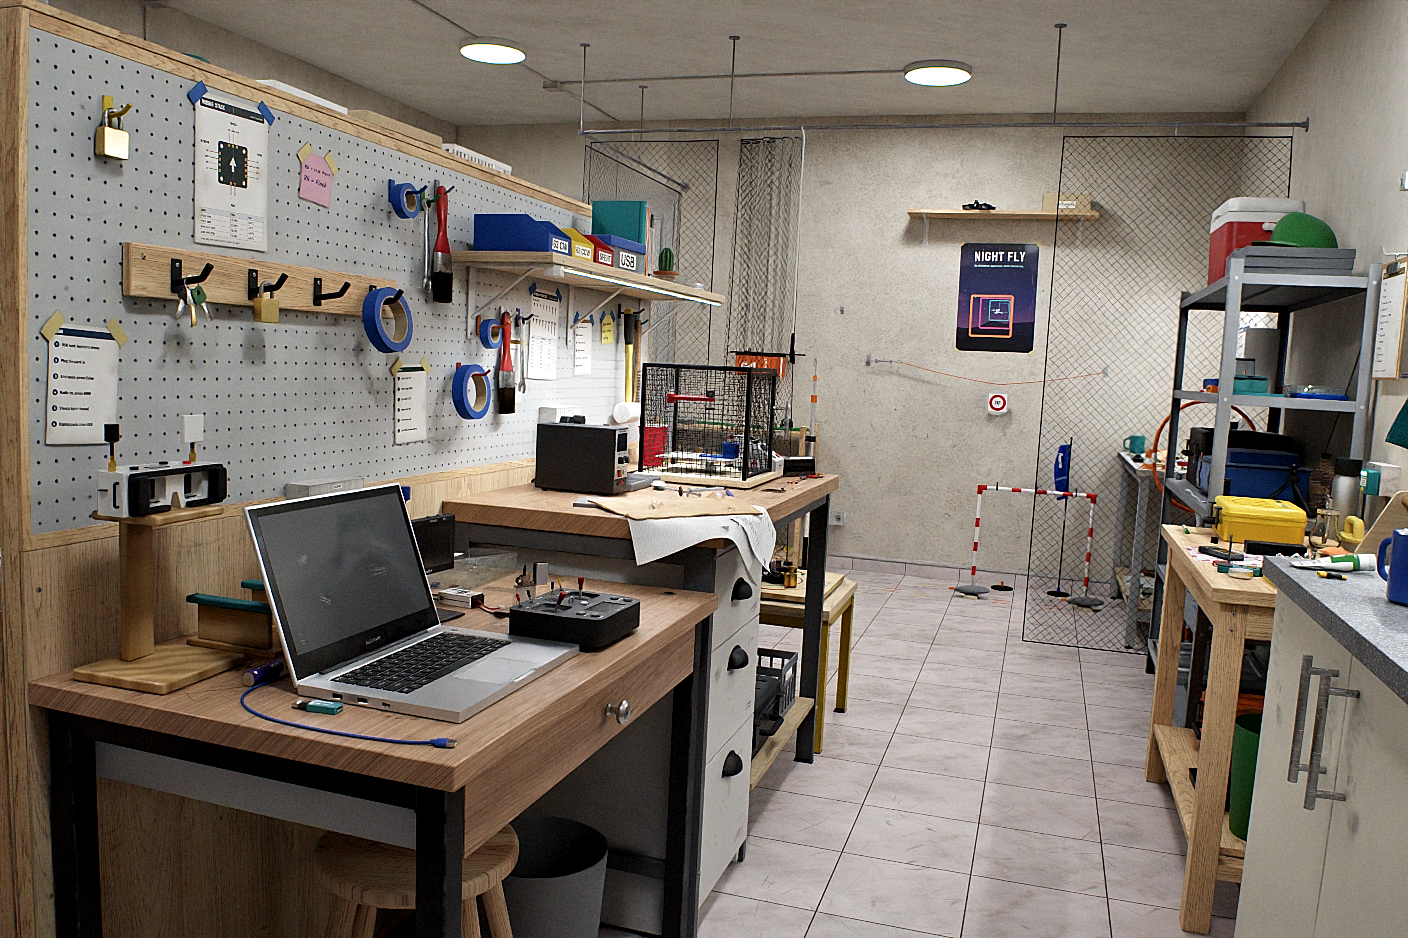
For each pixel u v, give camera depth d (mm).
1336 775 1284
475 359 2237
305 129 1669
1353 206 3298
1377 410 2918
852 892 2365
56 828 1302
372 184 1848
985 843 2644
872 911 2283
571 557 2107
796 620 3206
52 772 1295
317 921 1855
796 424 6254
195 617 1527
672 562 2016
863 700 3765
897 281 6002
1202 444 3771
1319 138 3796
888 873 2463
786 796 2887
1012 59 4747
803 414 6236
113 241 1338
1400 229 2821
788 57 4917
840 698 3650
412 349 2010
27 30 1191
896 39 4558
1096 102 5393
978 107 5646
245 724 1167
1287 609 1607
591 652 1532
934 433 6013
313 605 1339
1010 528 5929
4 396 1236
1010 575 5940
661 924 2118
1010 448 5892
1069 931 2227
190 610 1517
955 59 4800
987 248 5835
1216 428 3062
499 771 1229
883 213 5993
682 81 5439
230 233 1531
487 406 2202
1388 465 2718
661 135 6352
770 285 6229
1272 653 1679
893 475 6105
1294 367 3957
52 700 1254
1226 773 2187
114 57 1312
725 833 2272
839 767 3117
